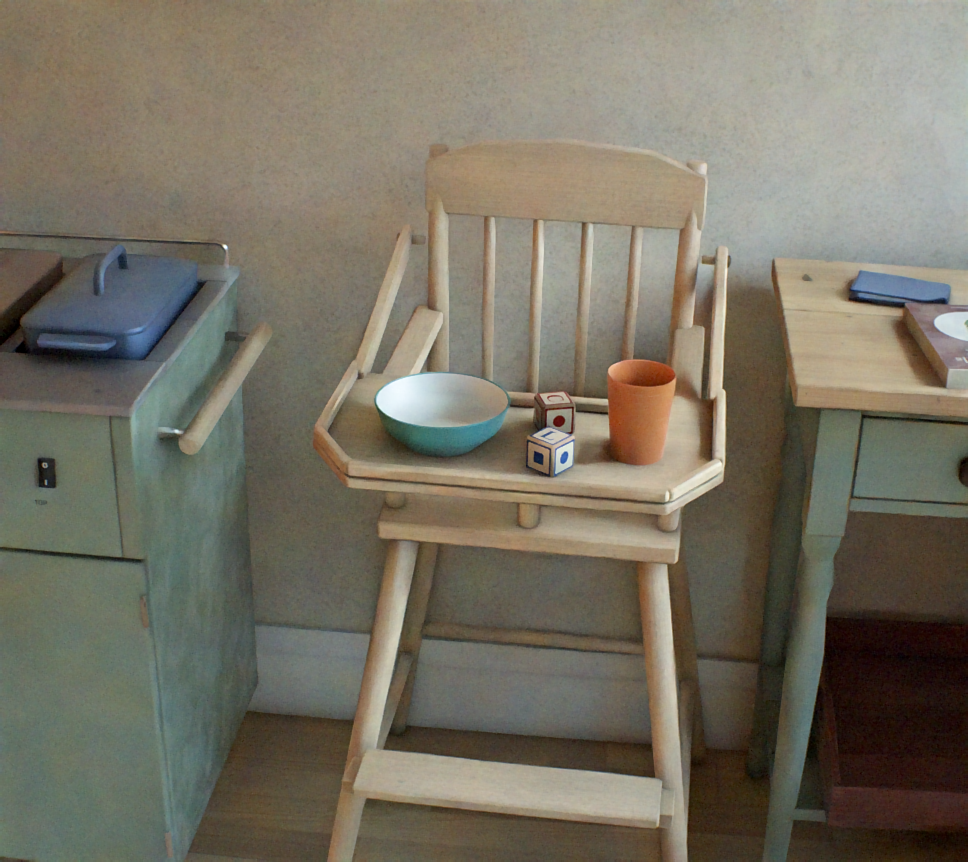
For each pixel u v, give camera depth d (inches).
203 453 72.79
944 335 64.13
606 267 77.69
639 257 71.44
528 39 73.23
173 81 75.97
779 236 75.99
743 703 87.05
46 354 66.30
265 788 84.53
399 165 76.60
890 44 71.37
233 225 78.90
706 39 72.28
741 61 72.54
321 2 73.52
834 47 71.75
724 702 87.16
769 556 80.40
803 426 69.92
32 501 63.92
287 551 86.85
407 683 86.40
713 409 61.89
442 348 73.97
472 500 67.66
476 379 60.51
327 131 76.25
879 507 64.30
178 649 70.48
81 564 64.80
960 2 70.14
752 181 74.97
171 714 69.88
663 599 65.57
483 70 74.11
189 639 72.25
